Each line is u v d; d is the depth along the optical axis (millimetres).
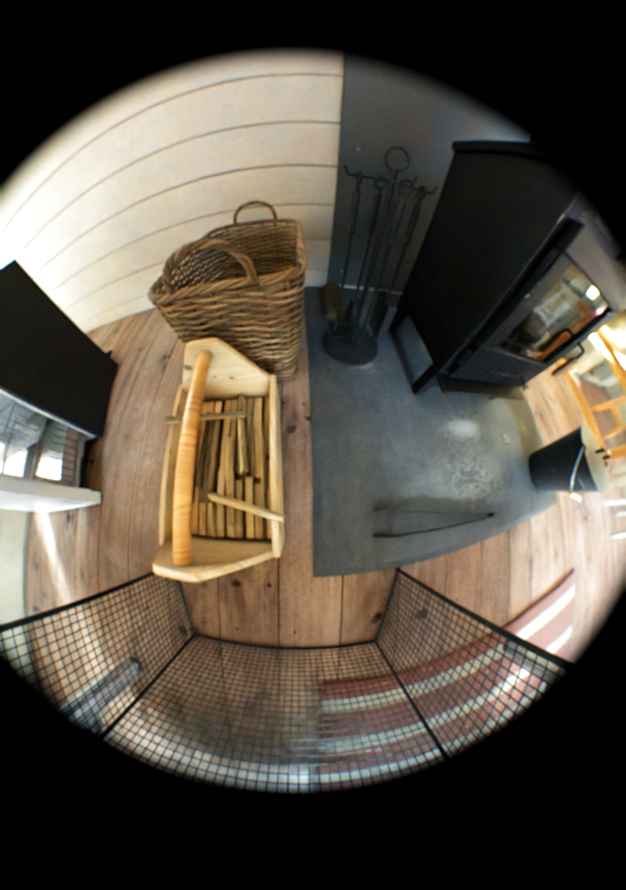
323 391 529
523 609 197
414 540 359
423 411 496
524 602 207
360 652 251
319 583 341
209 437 386
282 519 276
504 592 247
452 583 300
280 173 327
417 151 186
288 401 526
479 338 268
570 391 530
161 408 533
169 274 214
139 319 769
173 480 343
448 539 348
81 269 459
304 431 491
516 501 354
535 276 113
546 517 308
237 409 448
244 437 397
